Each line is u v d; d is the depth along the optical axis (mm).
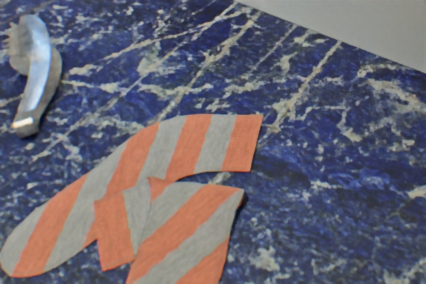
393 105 581
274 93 616
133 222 512
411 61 613
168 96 635
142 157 569
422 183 507
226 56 674
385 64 628
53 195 550
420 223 477
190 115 605
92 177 558
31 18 700
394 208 491
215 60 671
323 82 619
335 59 645
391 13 596
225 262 474
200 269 468
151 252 485
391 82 606
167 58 685
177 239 491
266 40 687
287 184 525
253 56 667
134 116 618
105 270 481
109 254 490
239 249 481
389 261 456
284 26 703
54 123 626
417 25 582
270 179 531
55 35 752
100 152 585
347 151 544
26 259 497
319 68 637
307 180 525
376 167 526
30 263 494
